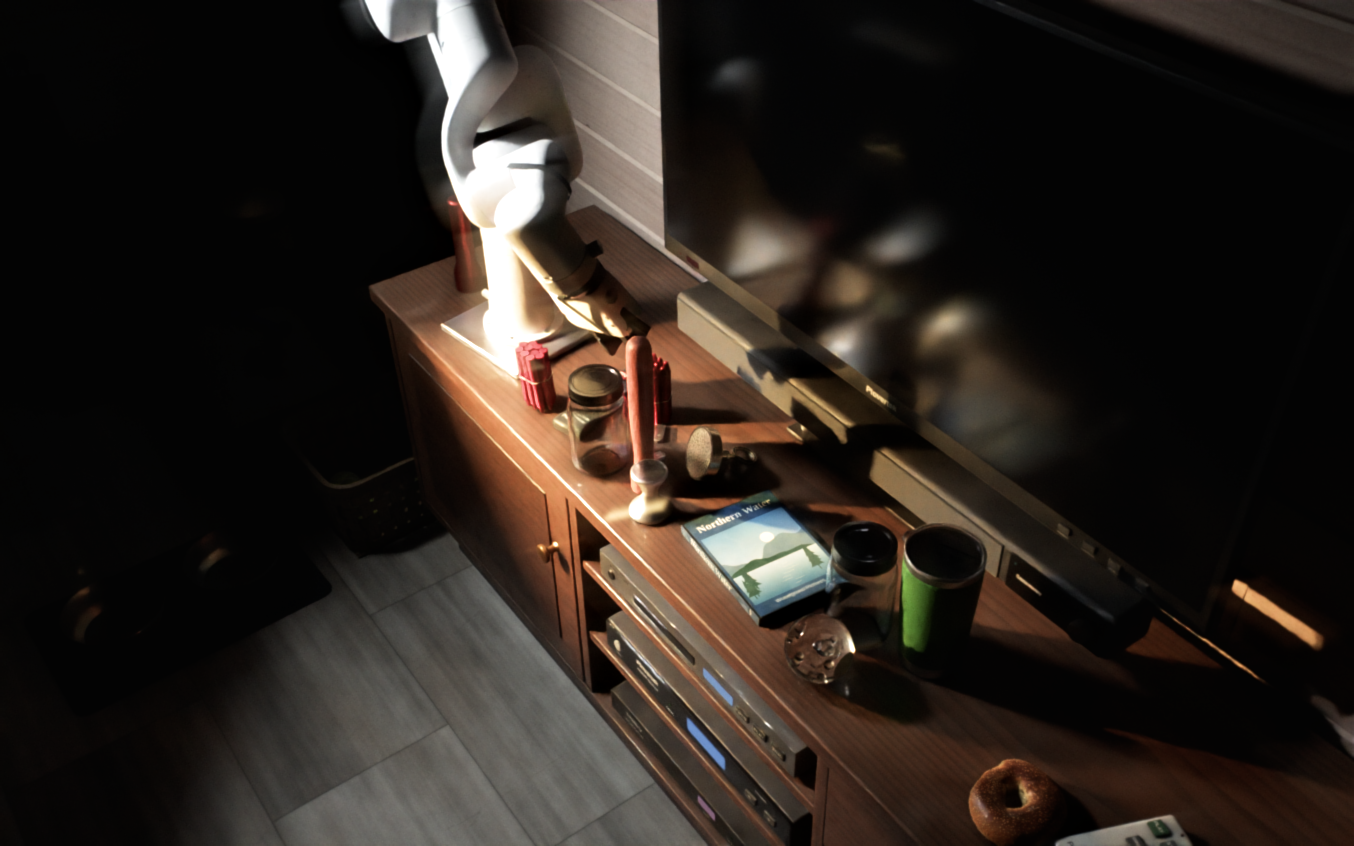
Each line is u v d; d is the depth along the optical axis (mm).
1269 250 1145
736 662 1565
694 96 1771
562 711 2261
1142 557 1418
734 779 1781
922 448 1674
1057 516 1503
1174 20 1287
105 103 3777
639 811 2108
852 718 1491
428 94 2856
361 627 2417
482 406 1953
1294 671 1491
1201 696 1511
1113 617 1455
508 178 1602
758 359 1834
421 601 2462
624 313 1697
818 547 1679
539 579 2092
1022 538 1548
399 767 2183
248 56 3815
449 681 2316
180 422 2697
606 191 2364
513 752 2199
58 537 2615
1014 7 1268
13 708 2301
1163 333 1273
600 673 2099
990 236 1411
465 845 2070
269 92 3804
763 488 1786
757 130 1683
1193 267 1215
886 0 1402
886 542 1498
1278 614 1475
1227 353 1222
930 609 1447
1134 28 1326
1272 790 1418
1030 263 1379
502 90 1665
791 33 1552
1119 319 1310
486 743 2214
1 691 2329
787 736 1608
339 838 2086
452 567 2527
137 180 3684
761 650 1568
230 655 2374
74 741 2244
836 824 1548
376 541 2546
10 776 2196
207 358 2918
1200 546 1345
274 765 2193
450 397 2097
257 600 2468
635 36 2081
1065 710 1497
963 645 1505
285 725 2254
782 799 1712
